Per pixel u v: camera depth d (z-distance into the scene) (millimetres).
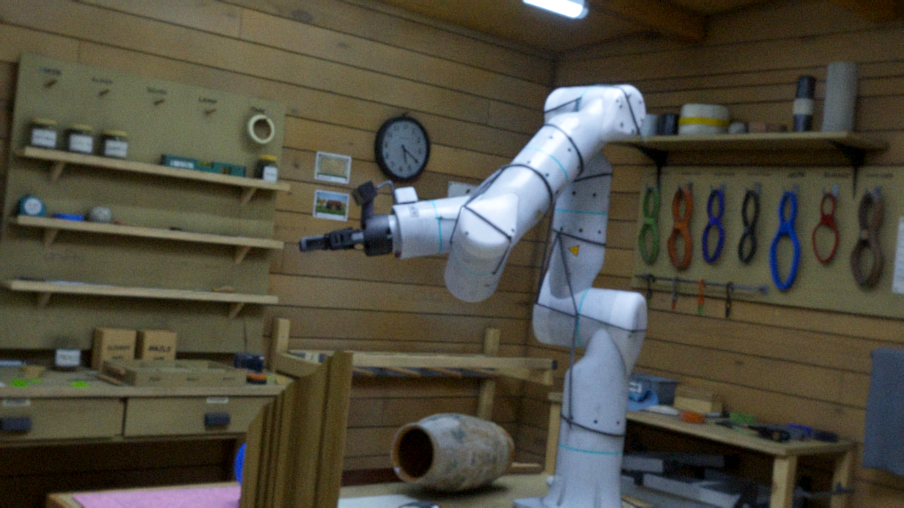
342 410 1327
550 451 3913
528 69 4518
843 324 3491
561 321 2006
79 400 2929
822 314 3552
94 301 3300
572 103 1988
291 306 3842
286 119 3771
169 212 3441
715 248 3879
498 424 4545
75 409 2924
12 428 2791
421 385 4255
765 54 3803
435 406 4310
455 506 1994
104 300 3320
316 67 3836
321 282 3913
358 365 3567
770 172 3726
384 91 4039
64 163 3145
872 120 3469
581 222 2001
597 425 1969
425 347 4255
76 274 3258
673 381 3907
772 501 3194
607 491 1975
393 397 4171
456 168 4296
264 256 3679
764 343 3713
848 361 3468
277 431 1348
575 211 2003
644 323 2024
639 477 3588
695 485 3460
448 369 4232
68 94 3205
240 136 3588
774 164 3742
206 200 3523
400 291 4154
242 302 3556
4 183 3162
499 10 4037
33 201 3096
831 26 3610
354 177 3976
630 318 1952
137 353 3371
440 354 4220
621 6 3696
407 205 1901
